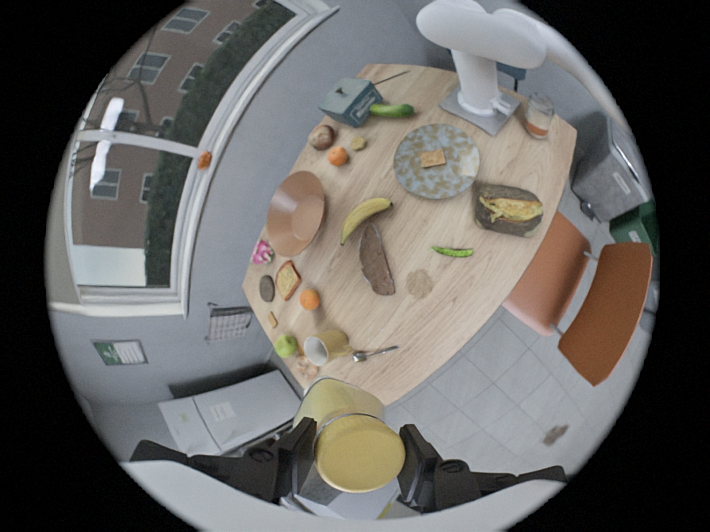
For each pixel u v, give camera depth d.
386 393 0.434
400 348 0.424
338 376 0.521
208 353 1.186
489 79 0.190
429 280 0.396
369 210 0.448
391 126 0.450
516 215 0.258
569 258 0.364
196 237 0.698
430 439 0.948
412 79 0.404
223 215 0.749
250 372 1.917
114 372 0.394
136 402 0.603
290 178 0.568
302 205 0.617
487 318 0.321
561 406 0.424
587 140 0.285
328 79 0.614
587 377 0.123
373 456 0.051
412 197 0.421
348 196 0.521
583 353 0.184
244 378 1.907
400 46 0.604
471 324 0.339
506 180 0.297
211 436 0.782
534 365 0.659
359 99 0.423
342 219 0.530
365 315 0.480
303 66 0.501
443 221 0.382
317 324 0.570
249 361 1.738
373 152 0.480
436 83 0.363
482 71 0.177
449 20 0.072
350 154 0.523
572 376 0.446
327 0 0.226
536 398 0.587
